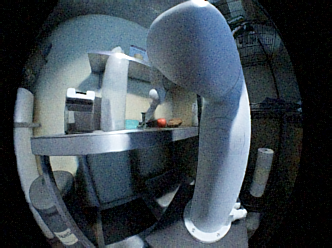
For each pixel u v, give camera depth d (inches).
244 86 2.43
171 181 38.21
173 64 2.18
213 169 3.10
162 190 33.04
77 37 10.10
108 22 17.97
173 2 15.39
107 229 11.22
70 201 6.39
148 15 23.98
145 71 27.46
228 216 2.30
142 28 31.20
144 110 34.78
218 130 3.05
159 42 2.45
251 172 10.77
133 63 22.17
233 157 2.38
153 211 21.85
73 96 4.95
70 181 9.72
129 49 28.29
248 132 2.10
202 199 3.45
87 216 14.66
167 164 44.00
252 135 13.07
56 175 7.28
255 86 10.26
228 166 2.50
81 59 15.26
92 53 12.44
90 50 11.17
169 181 37.42
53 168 8.53
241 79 2.20
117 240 9.15
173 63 2.15
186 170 38.17
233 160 2.37
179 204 6.34
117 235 10.67
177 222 4.40
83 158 17.09
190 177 31.44
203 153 3.90
